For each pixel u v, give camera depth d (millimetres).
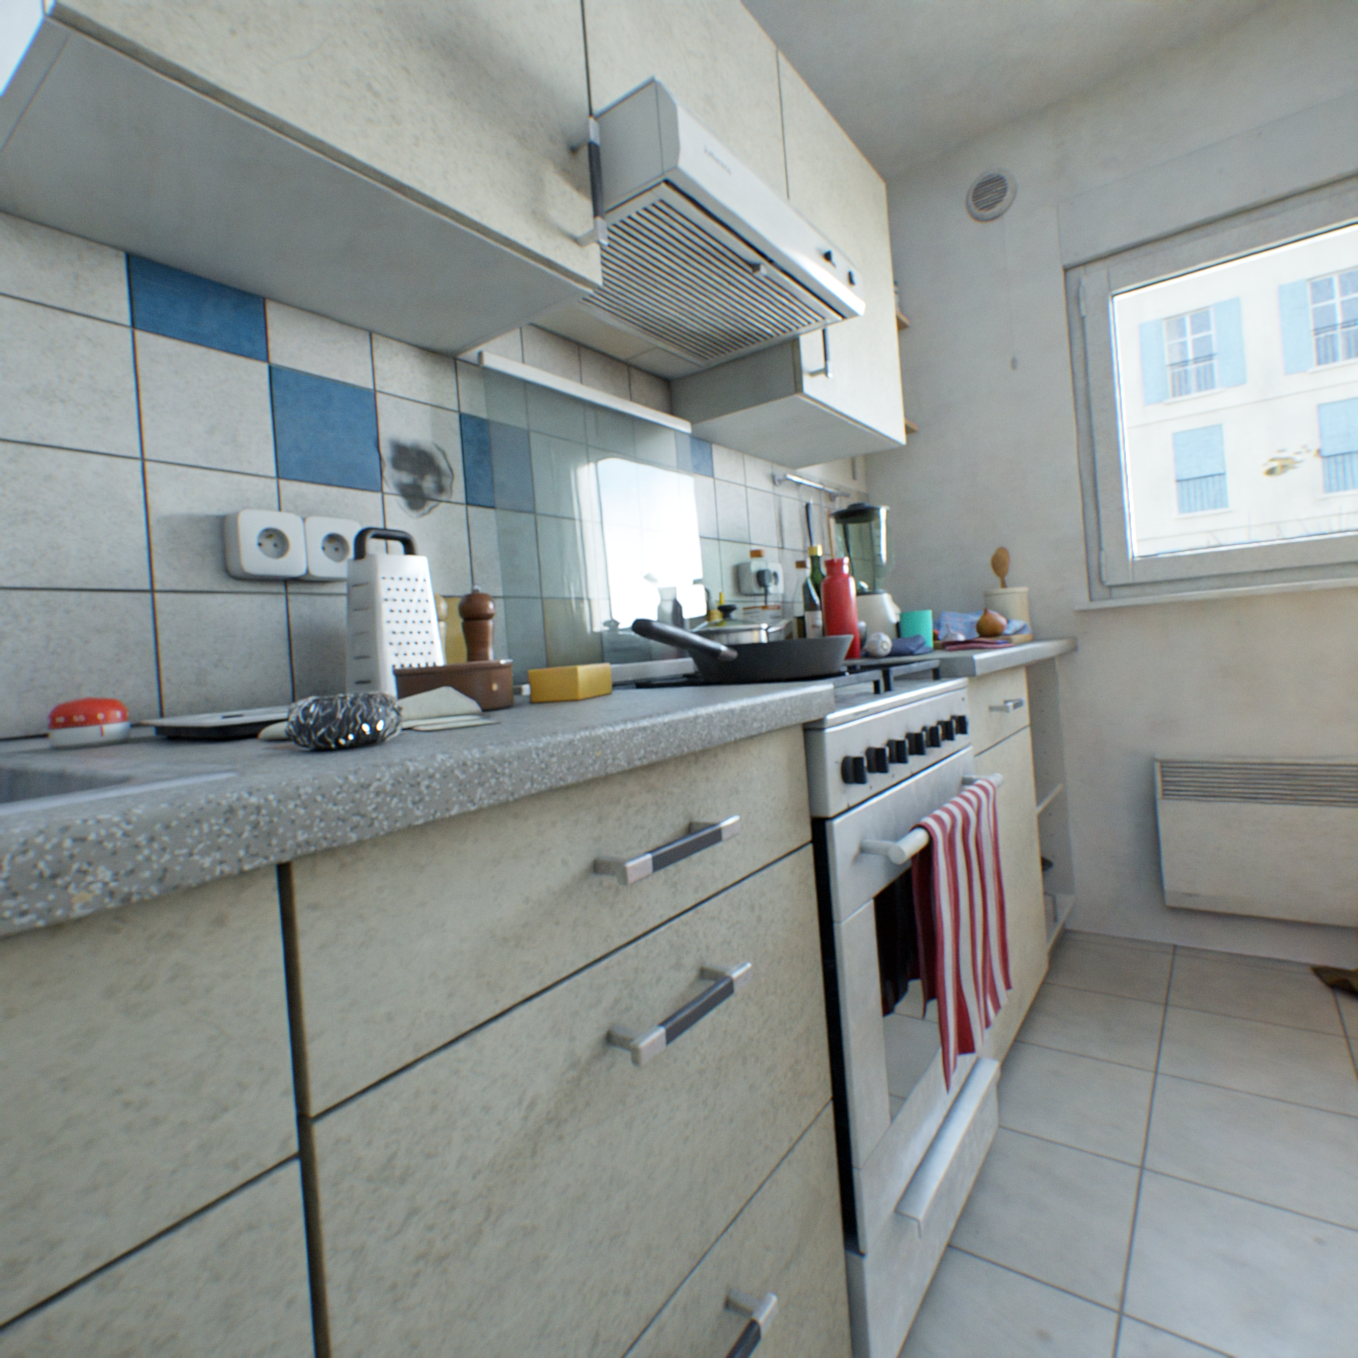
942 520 2487
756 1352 714
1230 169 1999
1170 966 2021
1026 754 1797
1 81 616
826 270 1291
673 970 649
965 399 2428
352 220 828
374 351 1098
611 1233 568
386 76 766
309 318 1021
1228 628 2051
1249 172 1976
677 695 817
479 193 856
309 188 768
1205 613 2080
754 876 767
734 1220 701
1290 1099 1439
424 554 1145
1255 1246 1114
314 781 369
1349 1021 1689
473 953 483
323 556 975
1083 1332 1000
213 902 364
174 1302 340
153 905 344
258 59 661
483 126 867
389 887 439
